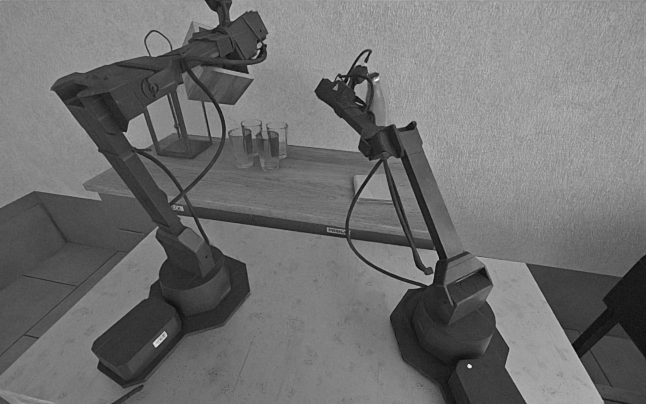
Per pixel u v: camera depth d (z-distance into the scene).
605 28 0.814
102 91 0.309
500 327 0.563
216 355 0.503
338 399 0.451
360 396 0.455
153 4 1.005
